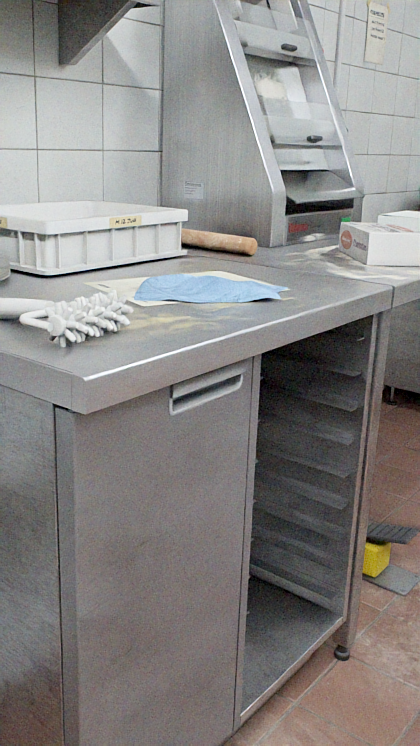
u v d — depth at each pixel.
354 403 1.432
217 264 1.522
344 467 1.478
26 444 0.871
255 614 1.560
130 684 1.001
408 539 1.884
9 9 1.522
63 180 1.726
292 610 1.577
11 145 1.595
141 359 0.852
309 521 1.562
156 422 0.926
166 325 1.011
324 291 1.282
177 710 1.112
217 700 1.204
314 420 1.501
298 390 1.508
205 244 1.704
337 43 2.527
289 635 1.497
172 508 0.992
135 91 1.846
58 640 0.918
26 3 1.550
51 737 0.979
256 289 1.186
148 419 0.912
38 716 0.988
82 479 0.841
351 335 1.398
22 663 0.984
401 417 3.158
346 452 1.470
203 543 1.071
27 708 1.001
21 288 1.218
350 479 1.477
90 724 0.950
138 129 1.882
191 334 0.969
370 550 1.942
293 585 1.629
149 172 1.946
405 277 1.448
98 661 0.935
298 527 1.586
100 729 0.969
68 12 1.596
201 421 1.003
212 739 1.219
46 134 1.661
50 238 1.304
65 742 0.963
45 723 0.981
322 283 1.355
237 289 1.191
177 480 0.987
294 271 1.471
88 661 0.919
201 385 0.976
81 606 0.887
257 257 1.632
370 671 1.624
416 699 1.547
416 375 3.166
